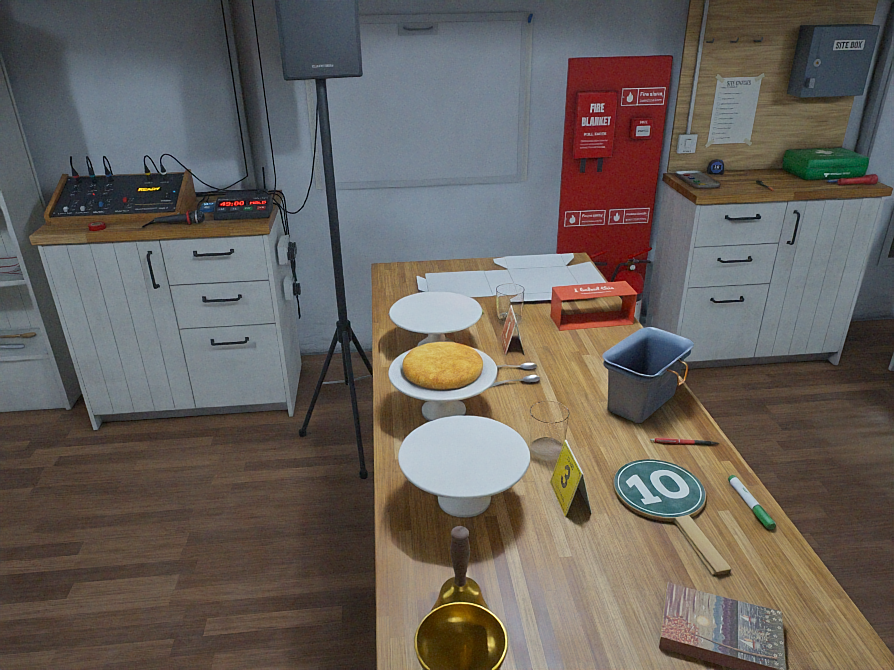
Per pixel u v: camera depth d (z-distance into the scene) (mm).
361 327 3679
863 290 3895
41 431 3112
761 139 3319
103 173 3177
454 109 3200
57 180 3175
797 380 3407
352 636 2137
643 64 3089
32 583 2339
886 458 2866
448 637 868
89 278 2786
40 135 3080
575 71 3072
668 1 3091
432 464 1247
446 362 1501
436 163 3308
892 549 2424
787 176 3269
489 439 1310
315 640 2127
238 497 2706
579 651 1028
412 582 1147
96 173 3174
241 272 2841
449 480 1207
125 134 3114
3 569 2396
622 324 1954
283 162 3244
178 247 2766
